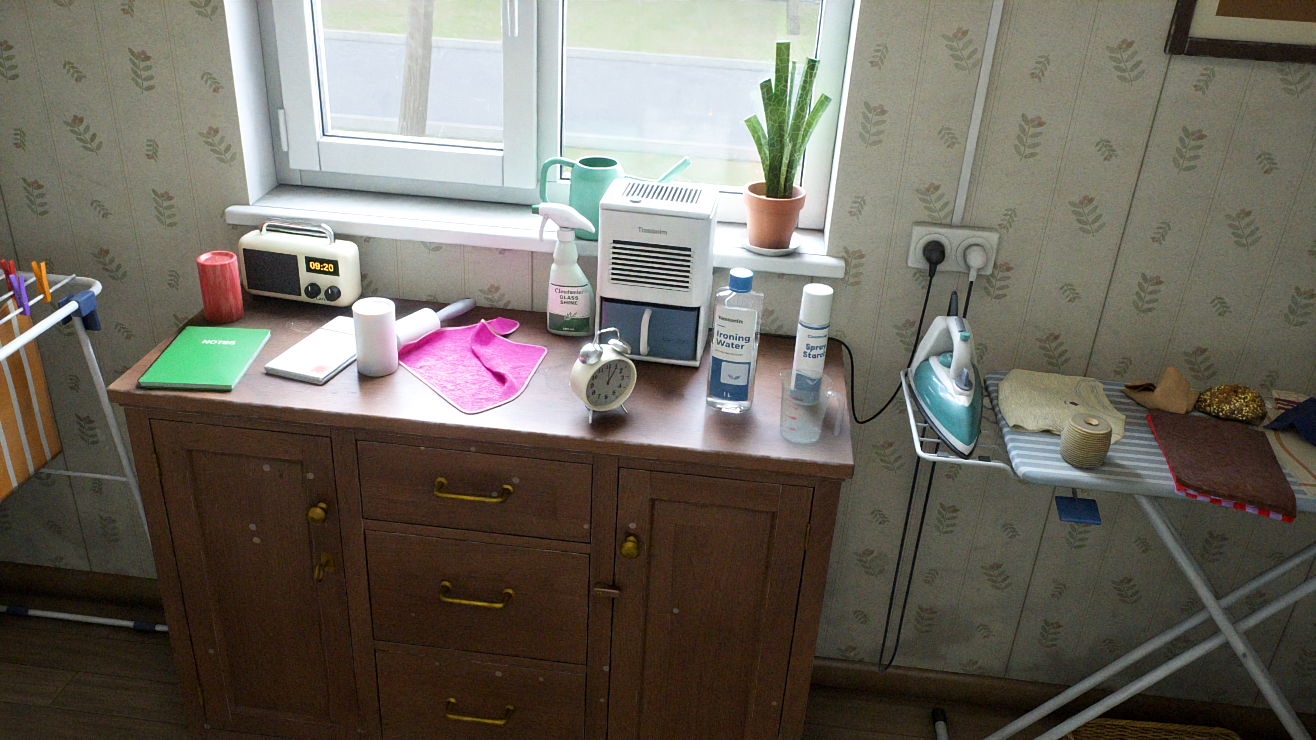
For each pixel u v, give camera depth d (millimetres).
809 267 1944
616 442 1661
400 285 2098
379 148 2080
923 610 2310
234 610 1937
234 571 1893
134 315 2199
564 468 1714
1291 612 2206
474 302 2019
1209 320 1944
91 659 2375
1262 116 1775
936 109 1830
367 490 1778
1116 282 1931
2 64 1985
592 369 1651
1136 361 1996
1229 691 2315
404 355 1873
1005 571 2240
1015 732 2131
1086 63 1769
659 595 1815
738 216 2082
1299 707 2313
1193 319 1946
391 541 1821
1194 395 1832
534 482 1732
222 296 1931
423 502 1776
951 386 1748
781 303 2024
